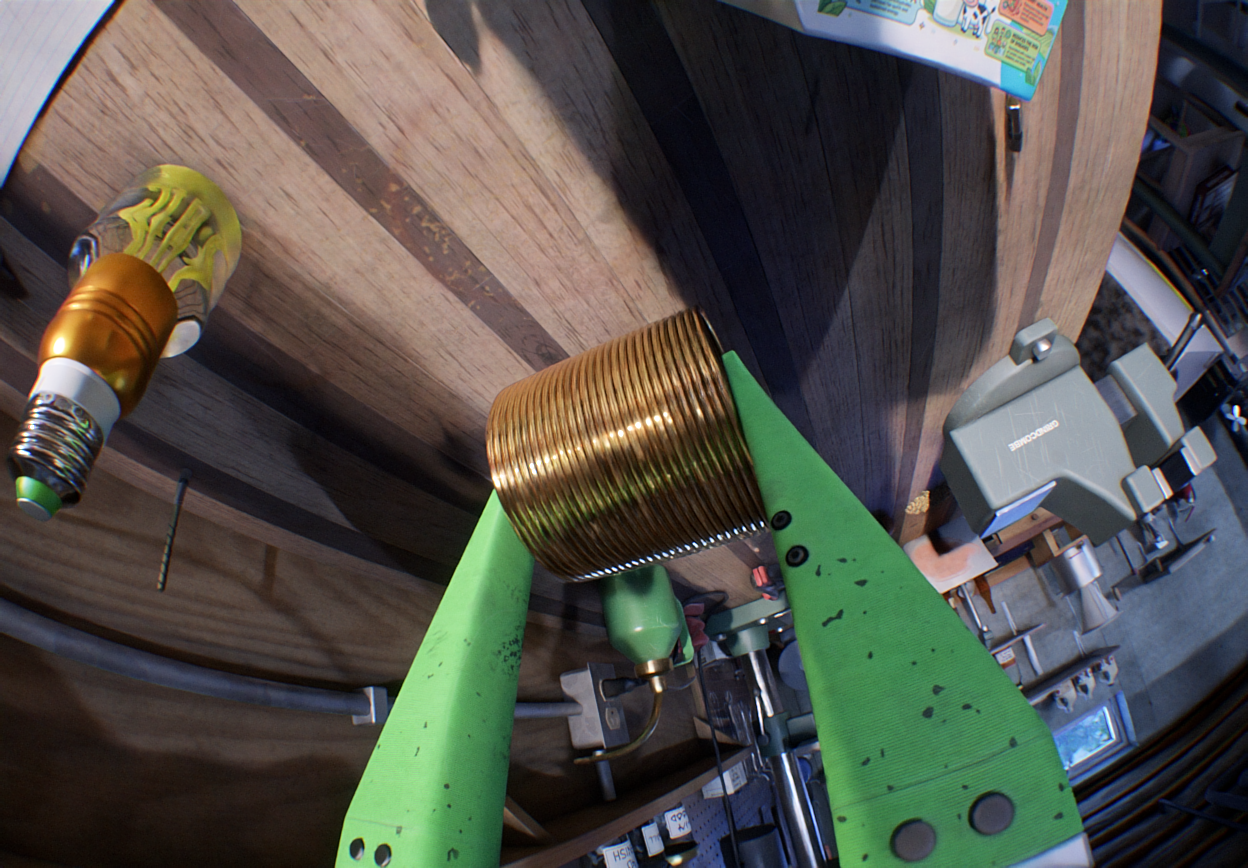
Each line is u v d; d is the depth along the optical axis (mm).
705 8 117
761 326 247
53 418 64
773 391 297
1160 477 239
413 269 175
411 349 208
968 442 344
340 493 285
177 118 94
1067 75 133
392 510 315
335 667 325
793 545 69
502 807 76
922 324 272
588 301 210
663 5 115
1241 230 513
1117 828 924
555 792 478
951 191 190
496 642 98
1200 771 798
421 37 107
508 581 111
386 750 75
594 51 124
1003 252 229
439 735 74
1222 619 1316
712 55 131
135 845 112
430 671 87
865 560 61
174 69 81
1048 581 2024
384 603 407
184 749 181
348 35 99
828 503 72
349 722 310
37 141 65
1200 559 1538
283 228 143
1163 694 1385
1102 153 170
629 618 468
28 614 112
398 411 239
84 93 67
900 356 295
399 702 84
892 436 391
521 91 131
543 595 524
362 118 122
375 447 257
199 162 110
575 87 133
